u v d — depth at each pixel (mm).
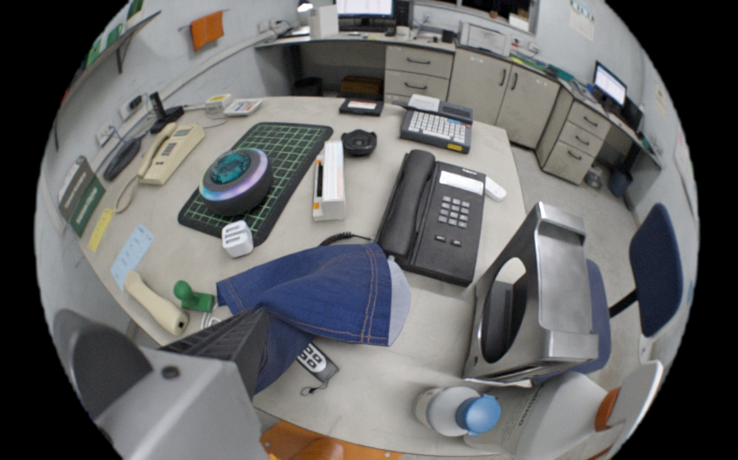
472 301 333
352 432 235
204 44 882
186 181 488
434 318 321
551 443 85
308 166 490
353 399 261
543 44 1270
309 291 188
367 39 1237
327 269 243
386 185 462
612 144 1473
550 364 142
